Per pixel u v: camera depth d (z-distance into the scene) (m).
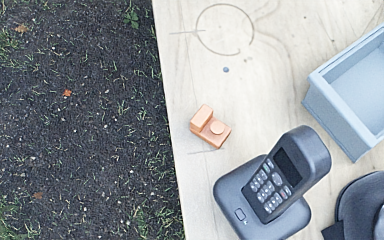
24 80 1.397
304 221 0.539
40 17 1.439
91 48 1.451
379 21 0.656
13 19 1.423
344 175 0.606
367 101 0.627
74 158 1.384
